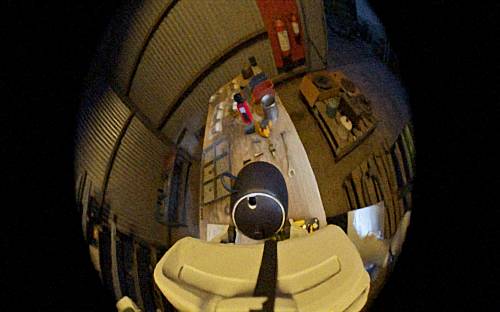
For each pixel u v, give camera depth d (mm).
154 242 1179
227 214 503
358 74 1014
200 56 1242
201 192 619
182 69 1293
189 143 1891
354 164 803
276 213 114
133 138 1253
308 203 362
